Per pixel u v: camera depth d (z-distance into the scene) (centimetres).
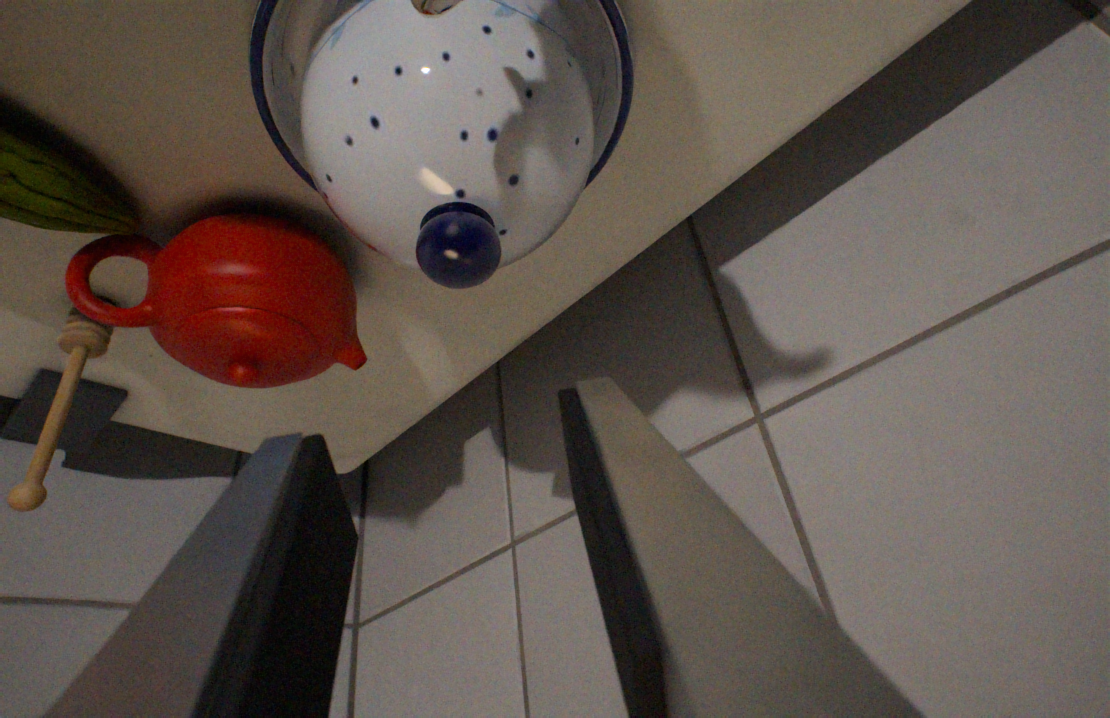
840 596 29.9
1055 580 24.9
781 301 37.3
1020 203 30.1
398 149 20.2
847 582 29.9
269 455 6.5
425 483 57.6
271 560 5.4
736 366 38.1
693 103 29.7
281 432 47.4
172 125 27.8
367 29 20.3
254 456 6.6
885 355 32.2
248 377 29.9
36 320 36.0
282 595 5.2
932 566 27.7
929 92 35.2
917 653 27.1
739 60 28.3
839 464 31.9
